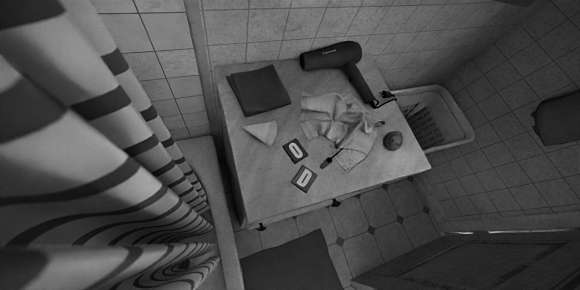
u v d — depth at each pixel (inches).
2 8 5.15
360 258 54.54
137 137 11.74
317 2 23.87
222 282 42.07
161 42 22.40
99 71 7.73
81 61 7.10
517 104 42.23
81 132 5.50
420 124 62.12
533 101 40.19
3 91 3.79
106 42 8.82
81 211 9.82
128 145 11.85
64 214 9.92
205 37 23.75
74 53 6.80
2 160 4.81
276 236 52.90
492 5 33.07
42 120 4.60
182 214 18.07
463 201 54.97
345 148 26.38
